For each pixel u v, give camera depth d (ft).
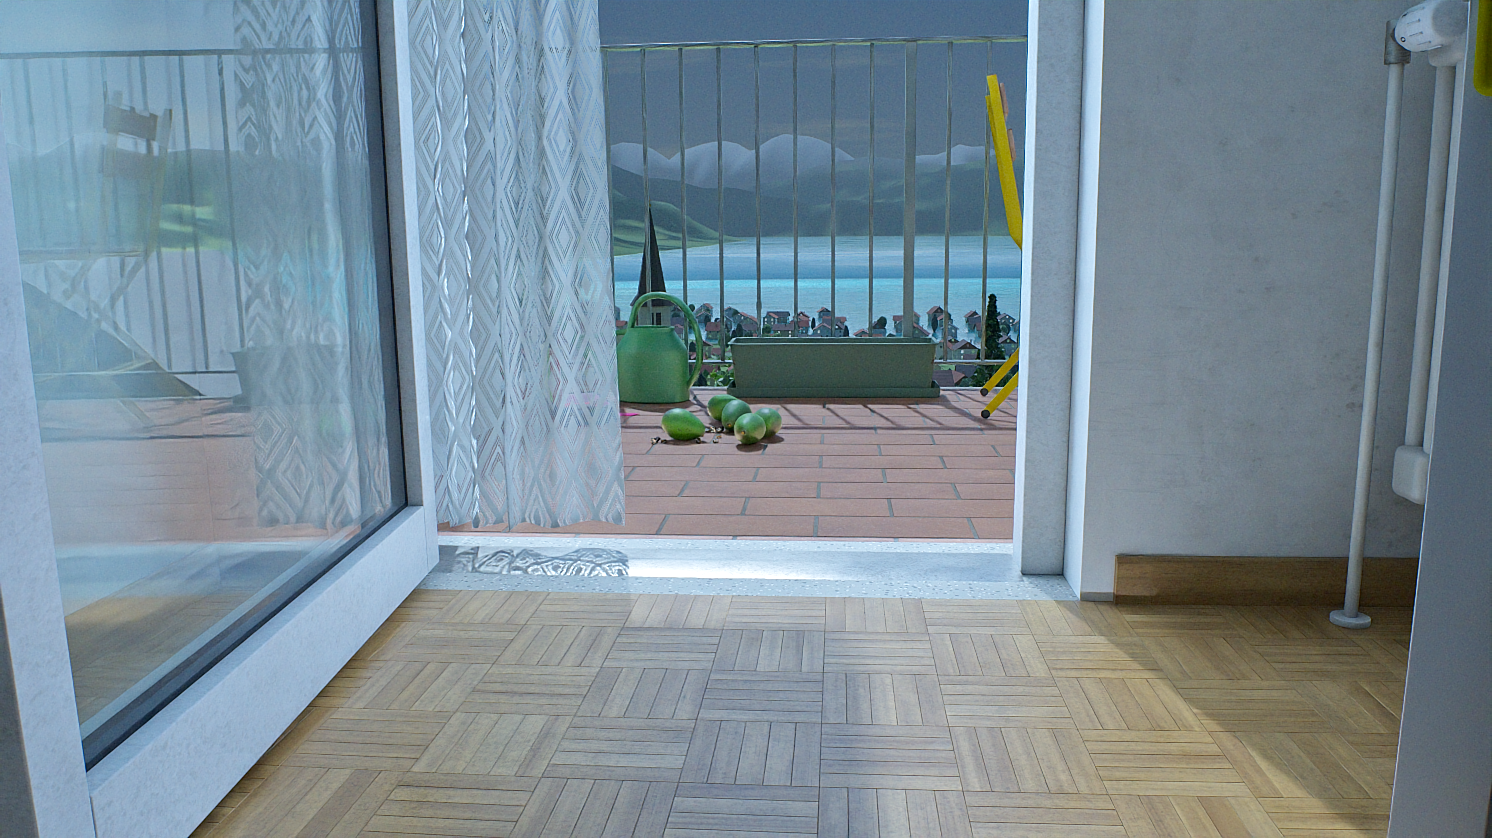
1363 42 3.943
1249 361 4.182
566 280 5.038
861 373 9.787
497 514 5.191
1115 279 4.173
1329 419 4.193
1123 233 4.140
